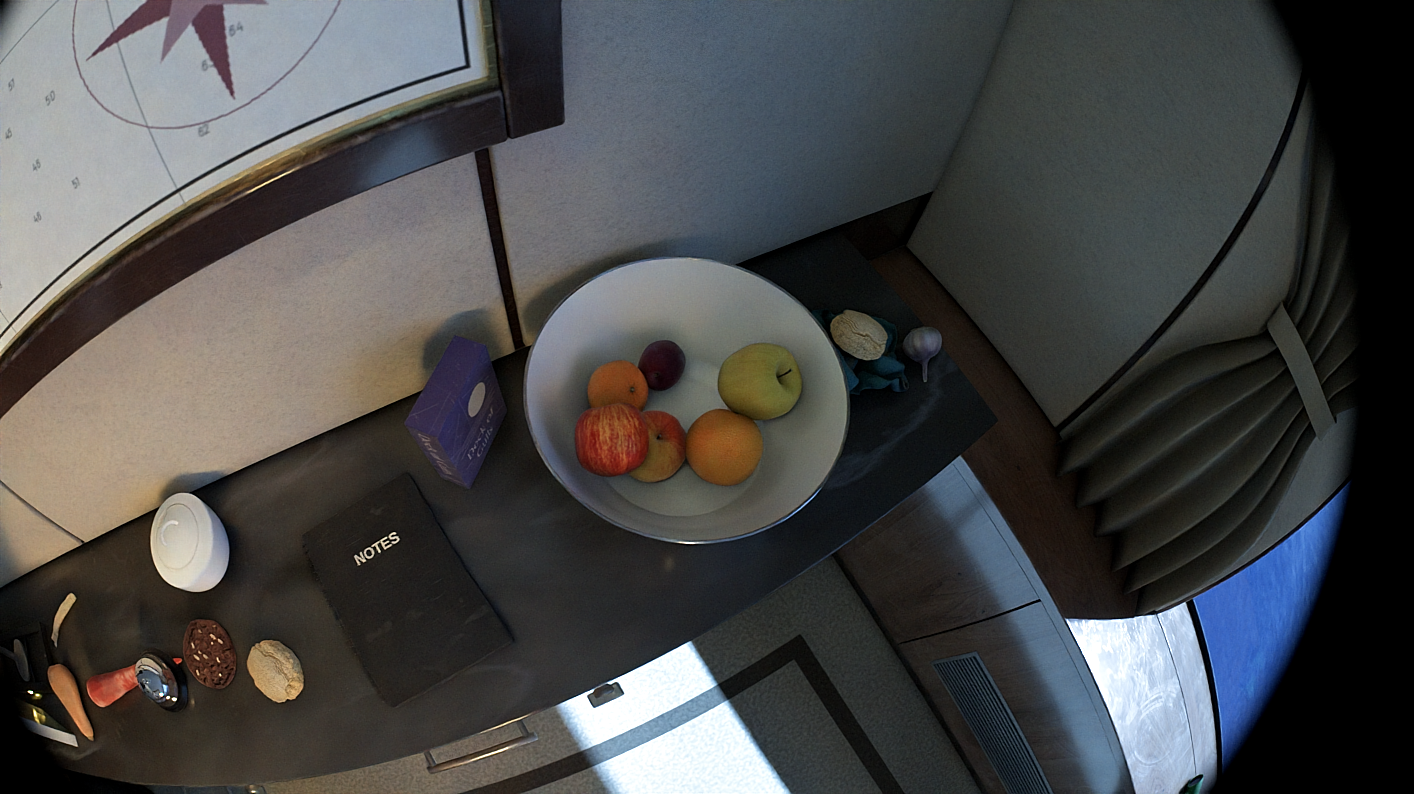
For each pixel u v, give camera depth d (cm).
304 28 24.3
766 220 69.0
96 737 24.0
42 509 32.4
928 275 96.7
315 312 44.0
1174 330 49.6
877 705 110.8
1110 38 42.3
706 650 120.7
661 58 42.3
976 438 61.4
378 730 39.8
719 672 117.5
